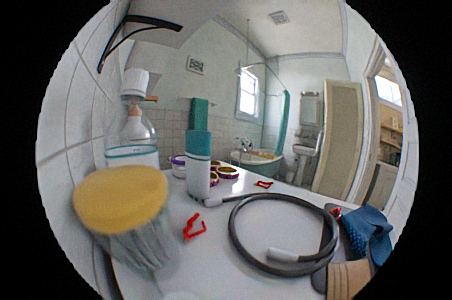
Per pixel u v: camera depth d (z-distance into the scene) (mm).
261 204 189
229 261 82
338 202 164
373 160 590
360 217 88
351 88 833
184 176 261
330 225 103
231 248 99
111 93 193
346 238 69
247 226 136
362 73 493
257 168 1512
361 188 716
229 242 108
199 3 75
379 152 799
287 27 1000
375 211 70
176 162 247
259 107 2440
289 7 502
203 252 90
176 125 1233
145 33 122
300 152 1833
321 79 1551
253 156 2466
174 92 1106
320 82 1589
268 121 2655
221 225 136
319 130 1827
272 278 57
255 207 180
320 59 1394
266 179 305
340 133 1135
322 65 1418
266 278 58
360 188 728
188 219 139
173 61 961
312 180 2006
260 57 2175
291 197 198
